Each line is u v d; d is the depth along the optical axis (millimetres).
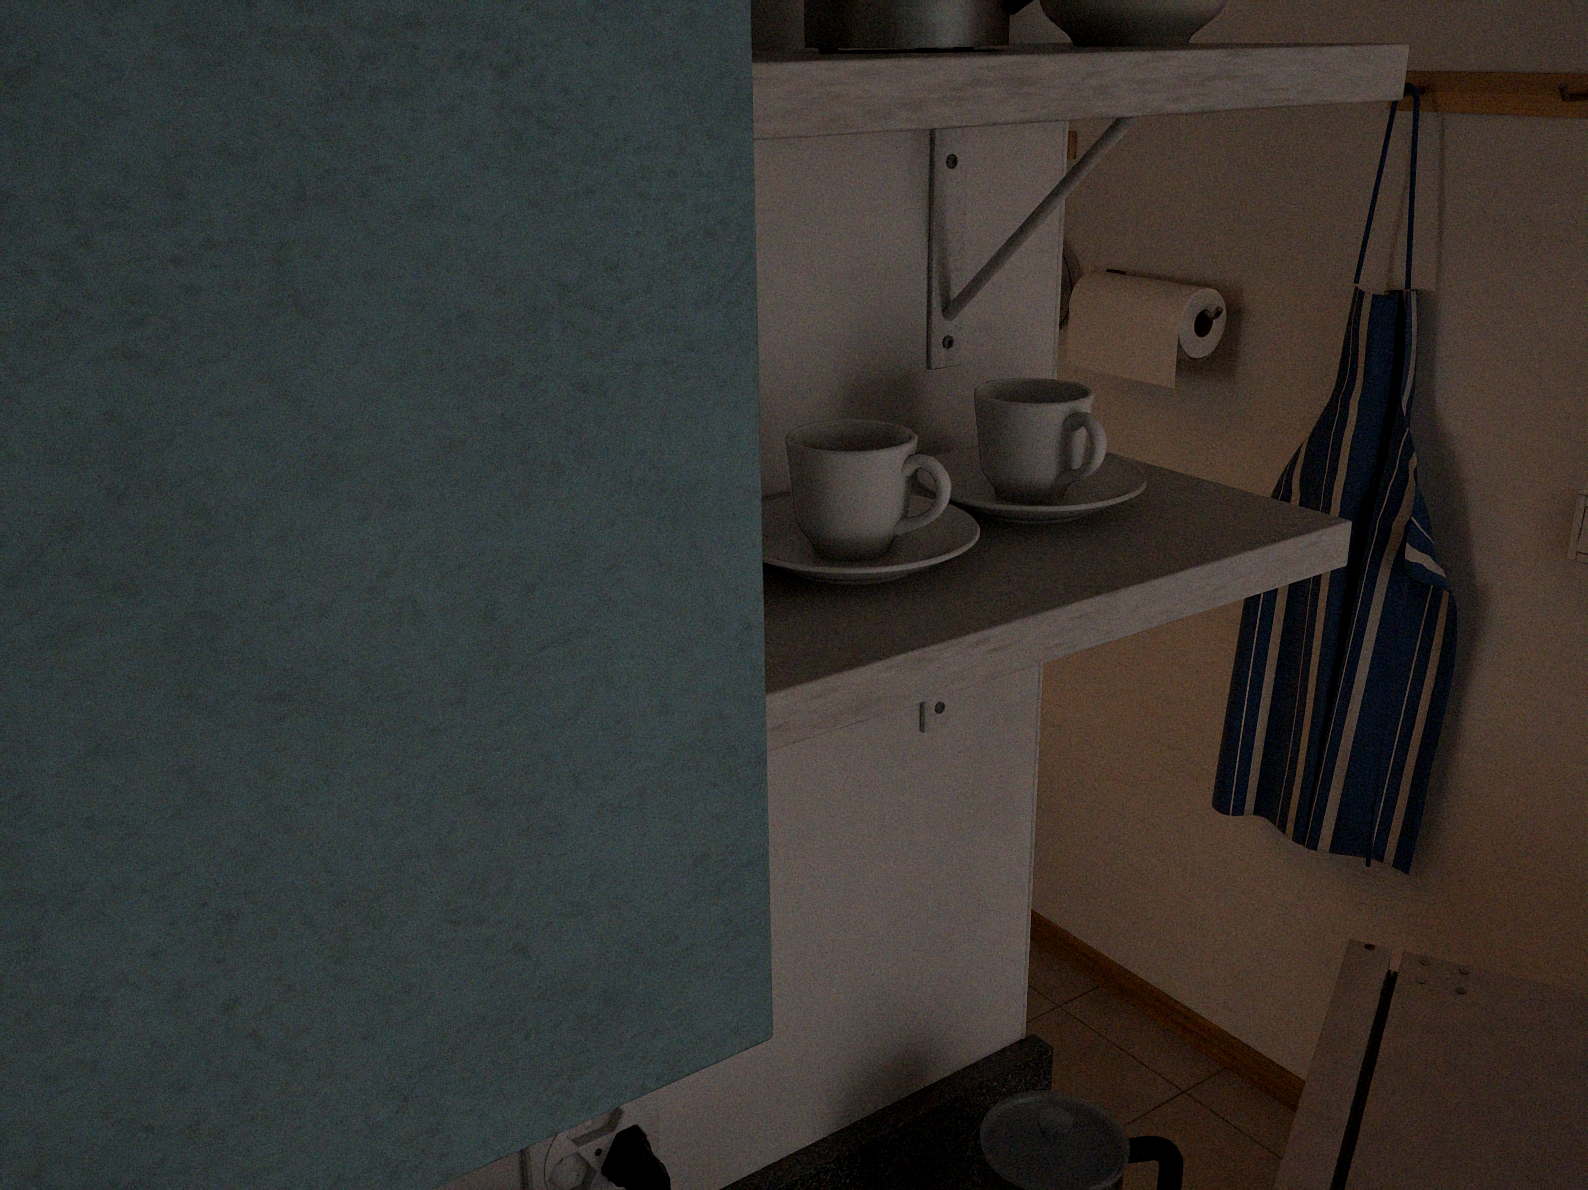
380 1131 383
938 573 715
